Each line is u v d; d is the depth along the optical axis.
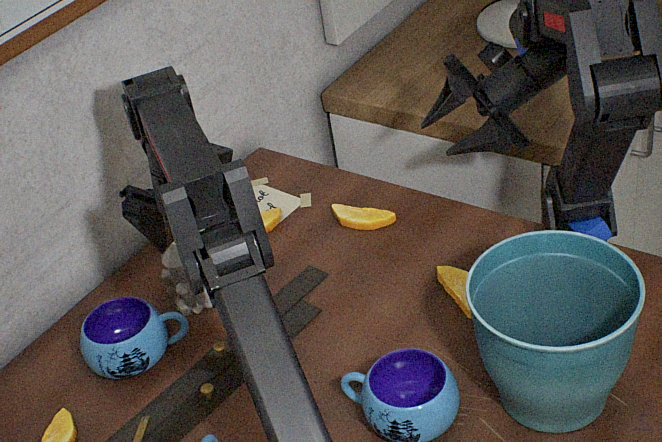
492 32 1.753
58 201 1.281
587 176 1.068
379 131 1.676
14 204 1.221
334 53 1.731
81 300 1.363
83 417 1.167
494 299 1.083
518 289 1.096
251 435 1.107
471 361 1.149
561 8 1.006
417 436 1.035
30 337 1.301
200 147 0.970
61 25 1.183
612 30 0.939
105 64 1.287
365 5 1.720
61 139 1.258
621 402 1.070
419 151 1.649
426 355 1.086
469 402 1.100
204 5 1.418
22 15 1.131
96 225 1.350
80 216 1.320
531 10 1.127
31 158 1.225
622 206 1.891
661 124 1.976
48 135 1.238
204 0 1.415
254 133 1.596
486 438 1.057
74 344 1.273
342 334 1.216
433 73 1.701
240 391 1.164
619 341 0.941
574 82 0.942
